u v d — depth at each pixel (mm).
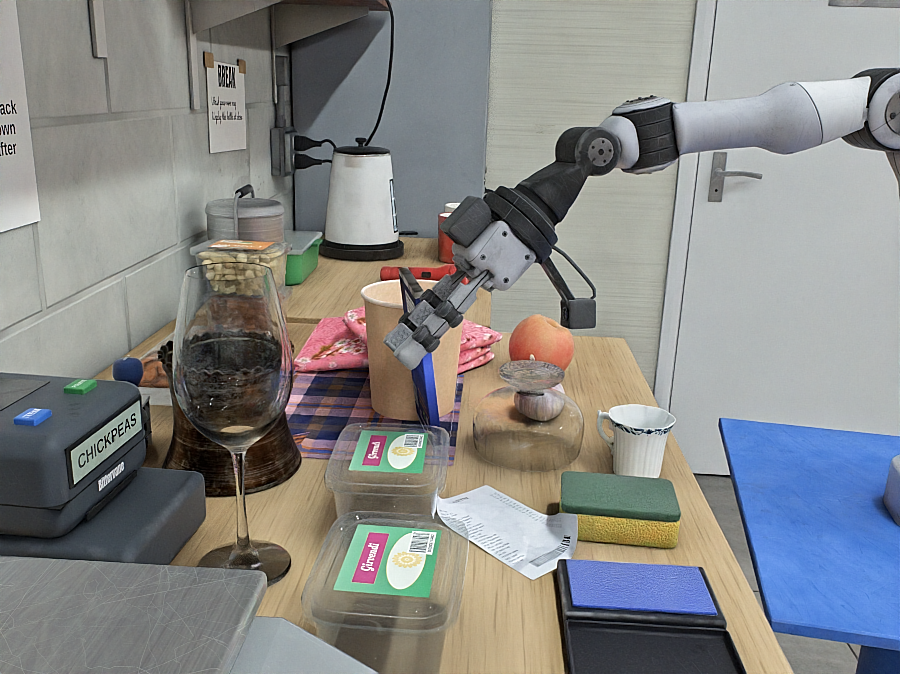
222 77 1451
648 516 663
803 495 844
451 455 824
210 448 728
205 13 1279
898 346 2674
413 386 886
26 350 874
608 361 1127
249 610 408
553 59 2479
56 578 425
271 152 1796
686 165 2533
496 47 2479
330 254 1719
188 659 369
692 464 2835
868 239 2581
